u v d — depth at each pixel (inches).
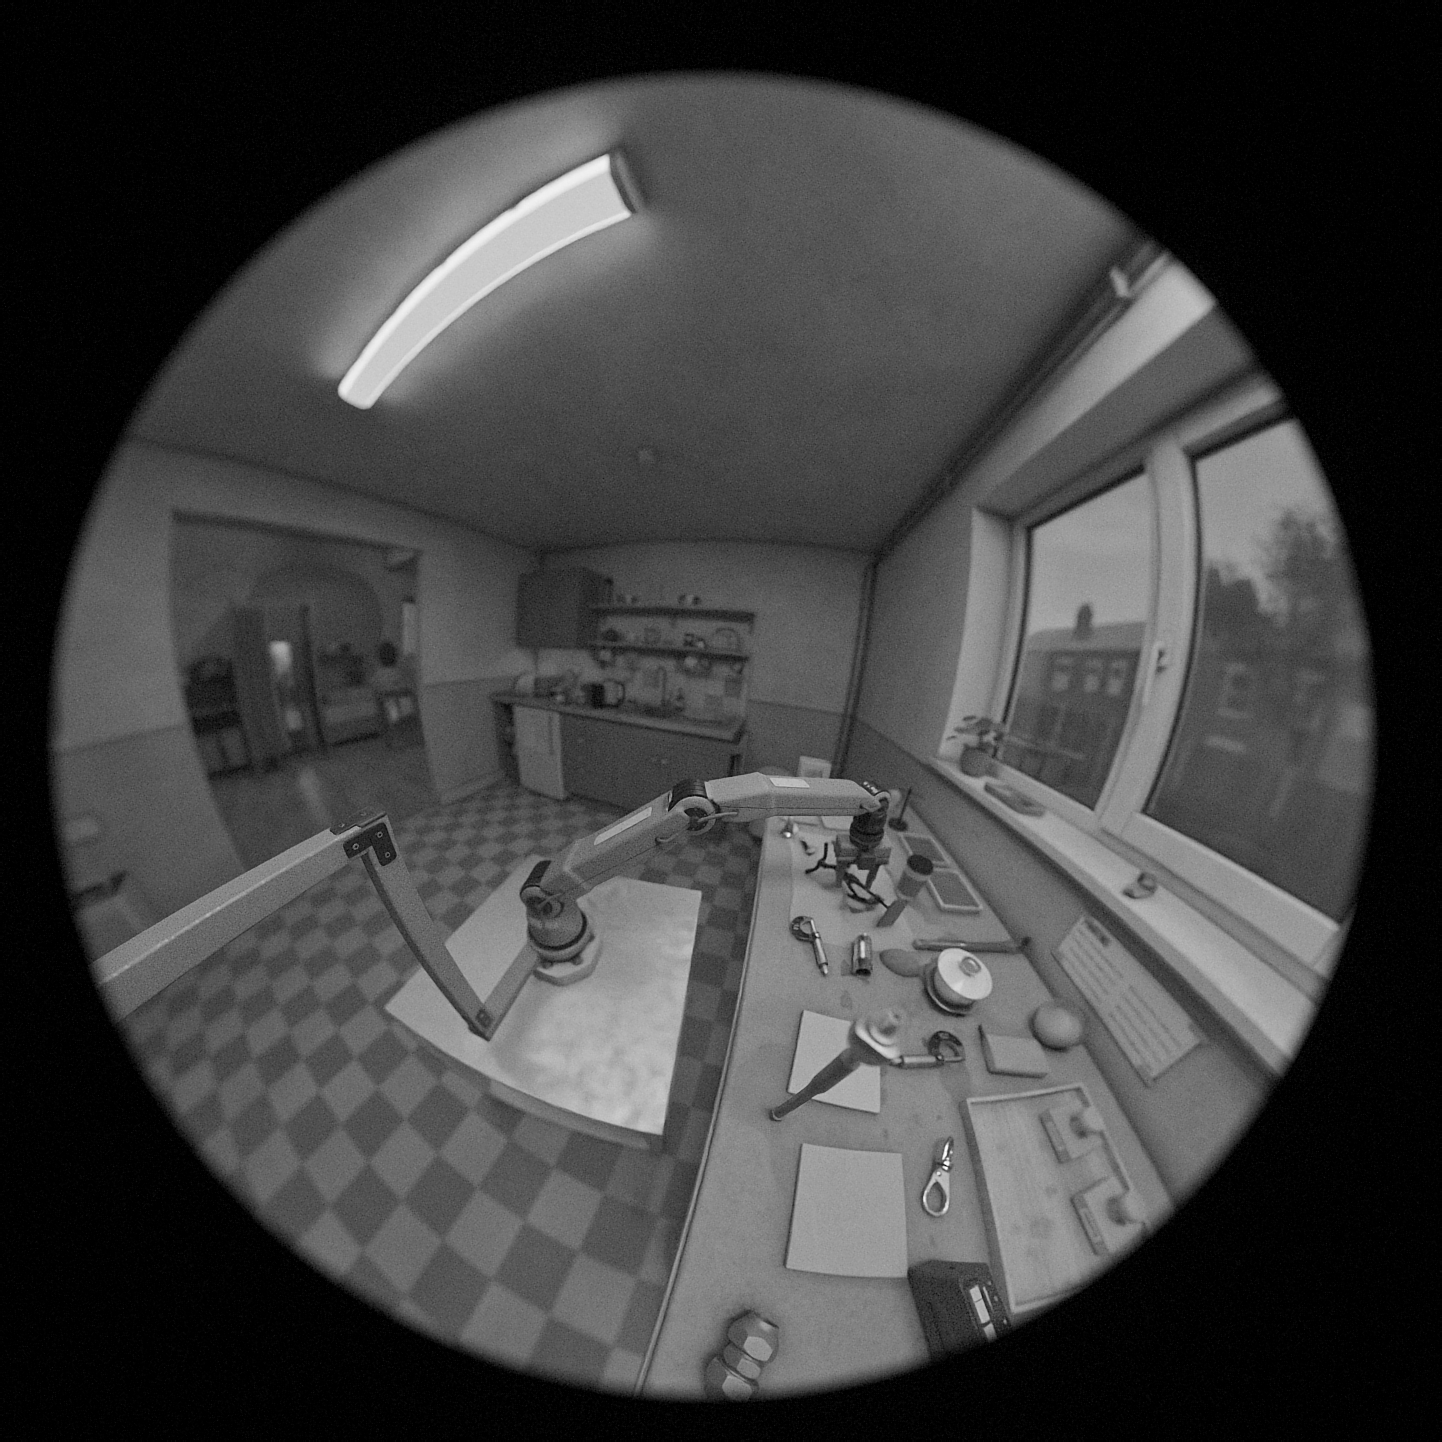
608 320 14.78
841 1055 4.96
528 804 88.19
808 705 87.67
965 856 25.29
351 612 96.22
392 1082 12.81
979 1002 10.94
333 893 32.45
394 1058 15.51
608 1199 10.12
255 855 26.64
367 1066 12.62
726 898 61.87
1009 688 29.14
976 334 9.27
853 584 75.57
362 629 105.15
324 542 69.65
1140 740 10.40
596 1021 15.26
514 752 98.74
